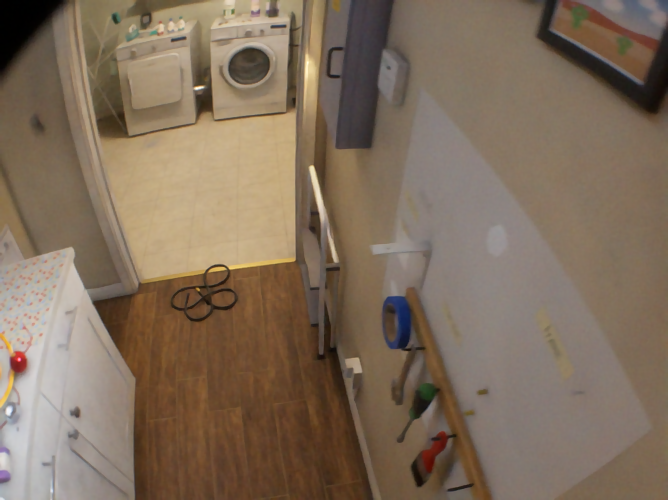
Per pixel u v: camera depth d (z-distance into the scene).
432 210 0.753
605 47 0.272
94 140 1.386
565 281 0.432
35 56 0.877
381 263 1.136
